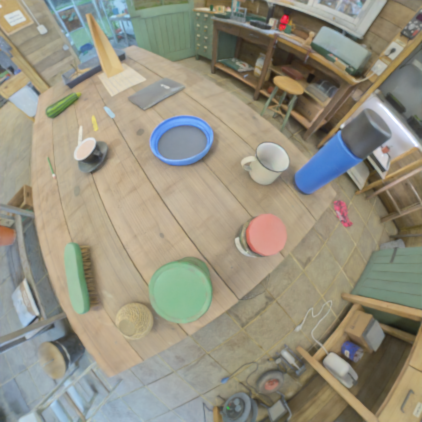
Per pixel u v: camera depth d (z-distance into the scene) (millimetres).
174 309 161
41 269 901
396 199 1117
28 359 572
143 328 212
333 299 985
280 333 903
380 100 627
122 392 641
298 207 366
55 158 381
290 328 915
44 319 581
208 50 1667
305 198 375
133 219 336
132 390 661
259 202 364
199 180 373
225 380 735
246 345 871
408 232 1043
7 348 343
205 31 1393
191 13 1283
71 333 743
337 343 723
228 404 604
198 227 339
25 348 604
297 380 740
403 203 1045
